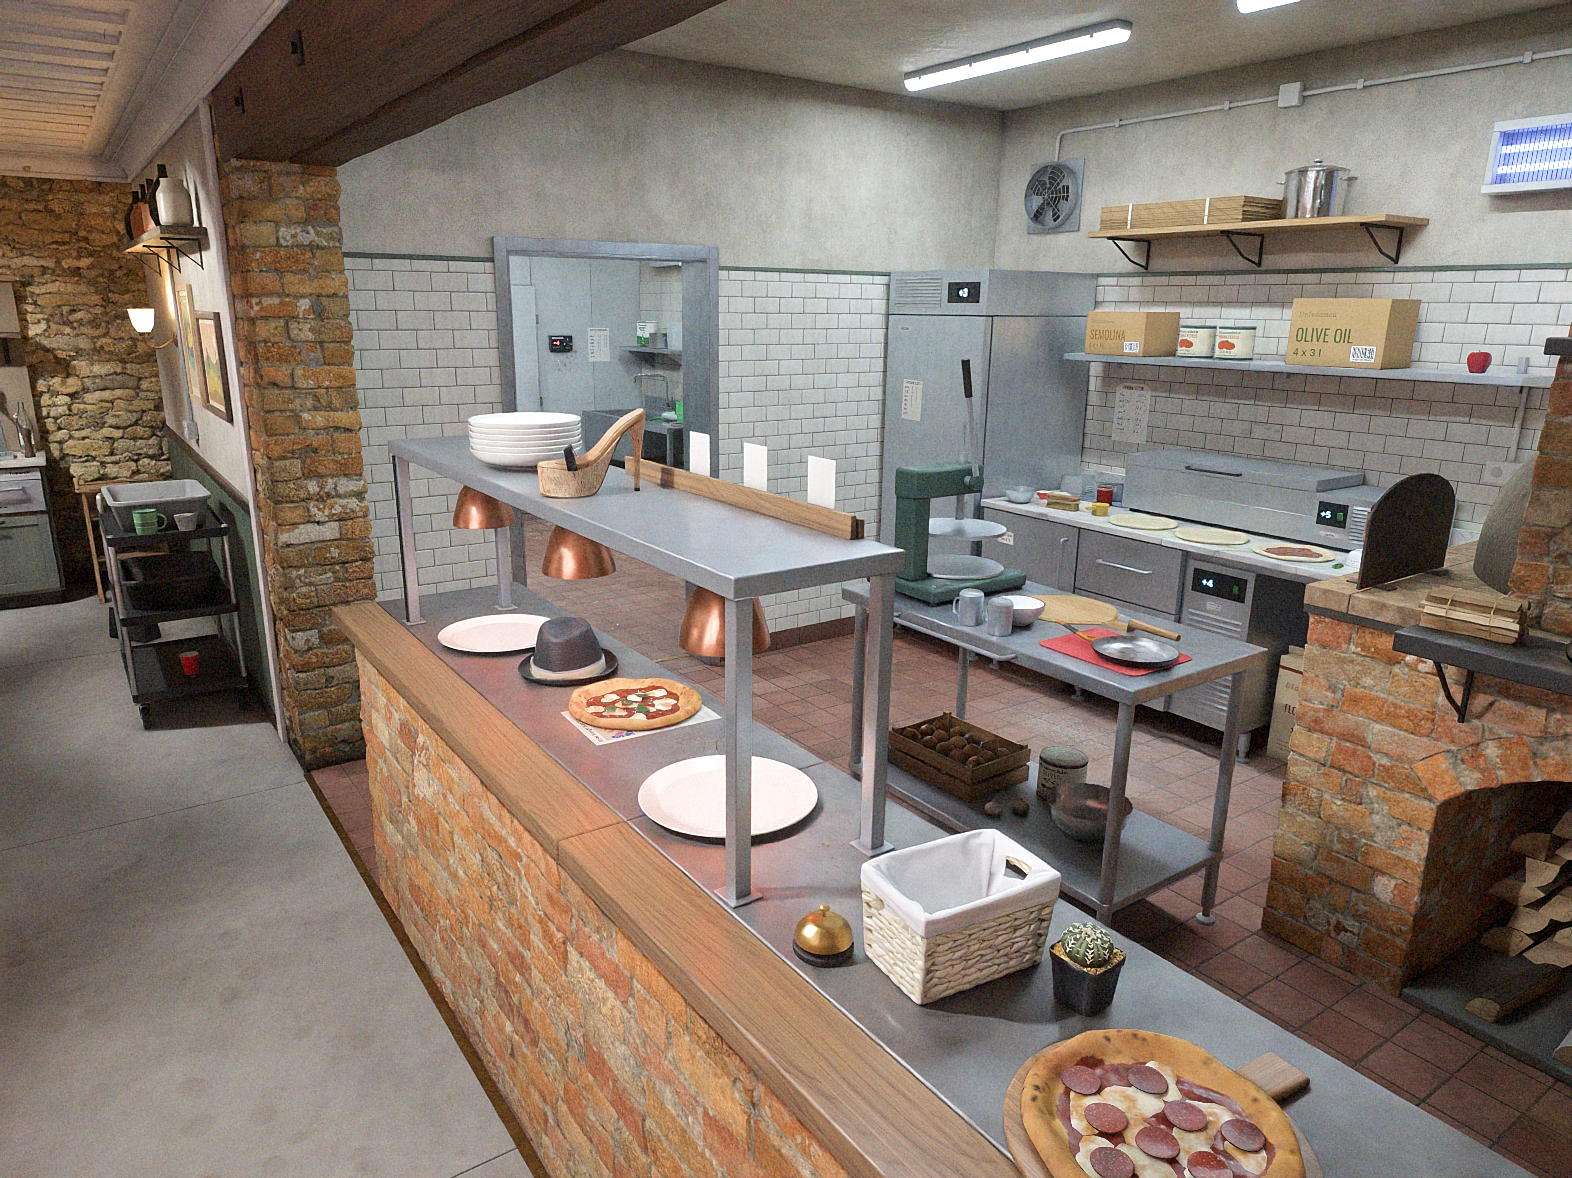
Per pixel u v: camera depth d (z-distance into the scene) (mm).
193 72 3719
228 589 4856
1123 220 4872
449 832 2532
